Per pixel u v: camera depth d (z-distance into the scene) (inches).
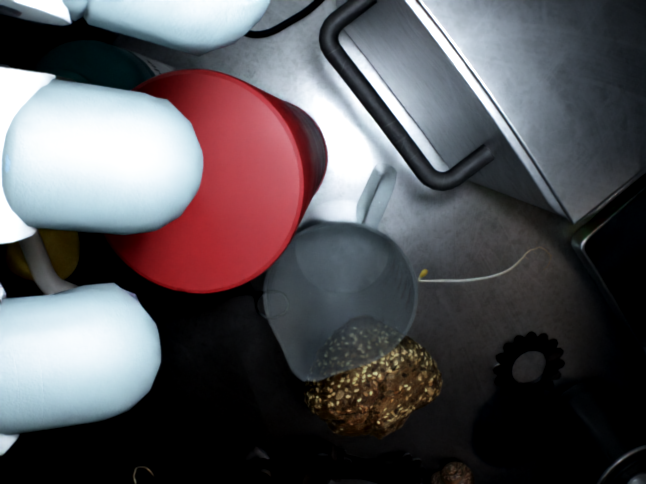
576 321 15.82
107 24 2.37
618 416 13.33
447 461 17.33
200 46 2.60
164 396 17.84
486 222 15.47
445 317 16.22
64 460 19.06
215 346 17.21
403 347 15.50
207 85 6.15
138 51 15.41
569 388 15.90
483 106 7.05
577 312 15.75
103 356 2.75
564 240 15.33
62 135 2.55
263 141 6.24
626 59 6.52
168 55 15.35
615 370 16.03
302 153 6.44
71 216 2.77
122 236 6.68
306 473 16.38
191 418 17.92
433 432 17.13
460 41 6.75
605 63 6.57
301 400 17.32
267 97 6.26
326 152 12.70
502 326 16.10
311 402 16.21
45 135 2.51
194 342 17.25
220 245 6.58
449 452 17.24
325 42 8.39
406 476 17.00
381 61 12.34
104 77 9.34
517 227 15.40
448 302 16.11
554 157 6.94
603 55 6.55
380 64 12.81
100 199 2.74
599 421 13.55
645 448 11.52
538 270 15.61
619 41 6.47
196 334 17.18
